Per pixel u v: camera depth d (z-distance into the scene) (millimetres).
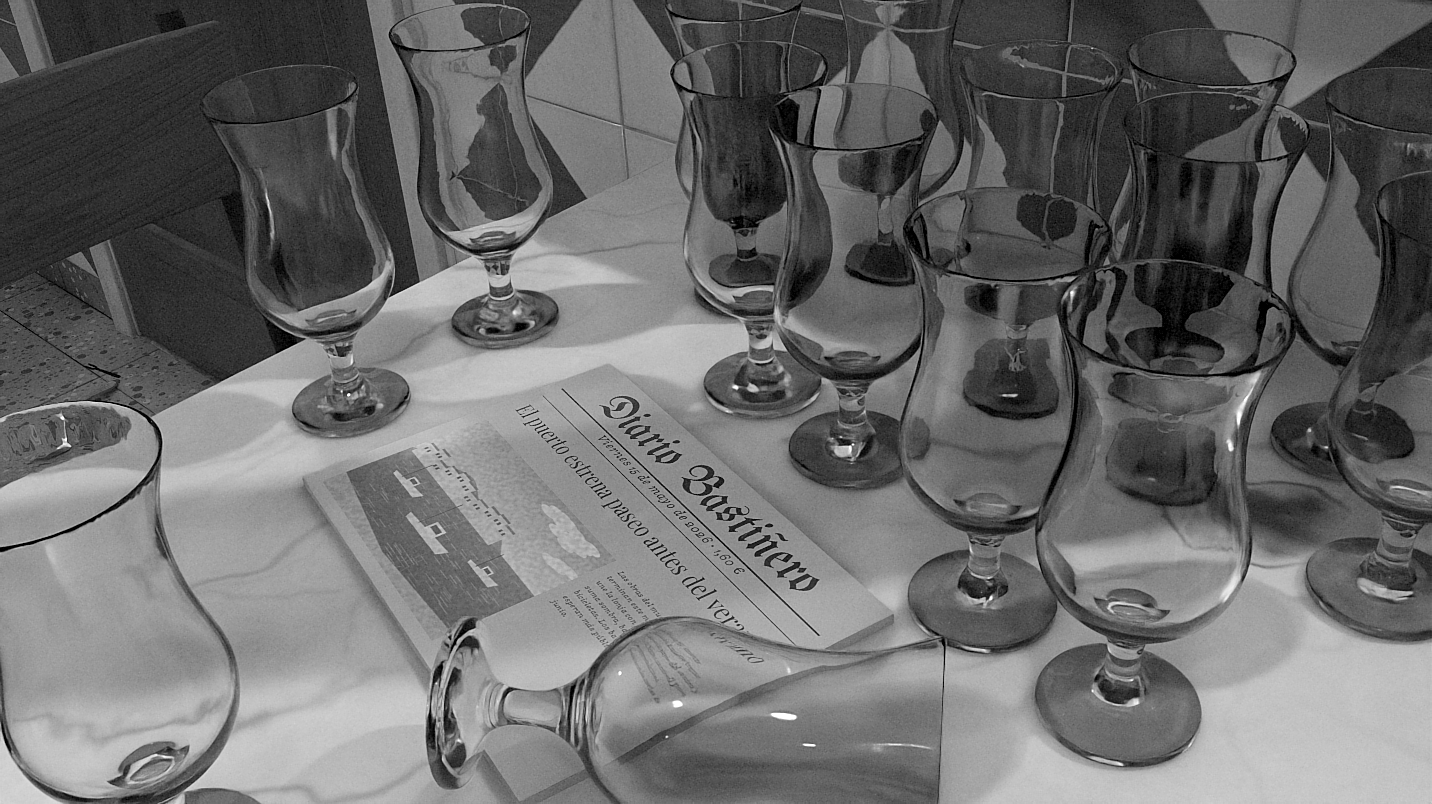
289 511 742
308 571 700
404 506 730
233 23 1724
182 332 2273
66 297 2544
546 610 657
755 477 745
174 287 2212
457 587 674
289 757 597
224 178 1215
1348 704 589
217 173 1210
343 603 678
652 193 1044
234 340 2145
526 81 1376
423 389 835
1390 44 815
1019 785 563
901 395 802
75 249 1144
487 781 580
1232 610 641
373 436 796
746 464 755
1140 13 912
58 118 1098
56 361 2353
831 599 653
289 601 681
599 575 676
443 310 914
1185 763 568
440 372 850
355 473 757
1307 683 600
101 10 1958
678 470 743
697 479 736
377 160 1632
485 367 852
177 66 1151
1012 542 689
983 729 589
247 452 790
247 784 585
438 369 853
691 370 836
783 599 655
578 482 739
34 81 1074
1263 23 861
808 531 705
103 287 2383
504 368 850
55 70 1085
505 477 746
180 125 1172
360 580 692
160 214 1190
